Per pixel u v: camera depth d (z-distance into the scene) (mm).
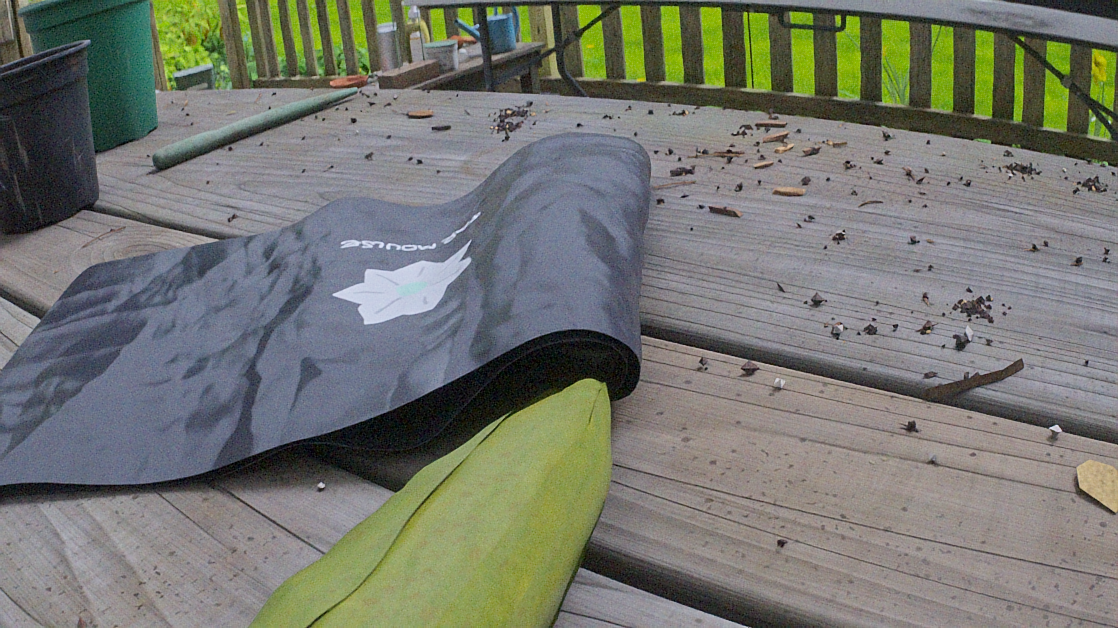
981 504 152
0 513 178
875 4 1412
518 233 231
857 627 132
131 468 189
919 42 2383
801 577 144
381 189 362
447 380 181
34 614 147
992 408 183
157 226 363
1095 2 1160
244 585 155
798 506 161
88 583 156
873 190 308
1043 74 2189
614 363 203
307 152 435
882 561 144
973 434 172
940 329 213
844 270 250
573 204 240
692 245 277
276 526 171
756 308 235
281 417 193
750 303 237
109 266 314
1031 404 179
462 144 411
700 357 215
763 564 148
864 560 145
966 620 127
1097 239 253
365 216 305
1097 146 2144
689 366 212
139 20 515
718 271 258
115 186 437
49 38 480
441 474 131
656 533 159
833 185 316
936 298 228
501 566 114
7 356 258
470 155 393
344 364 211
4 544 168
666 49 4800
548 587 120
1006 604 128
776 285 246
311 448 203
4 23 3284
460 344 194
